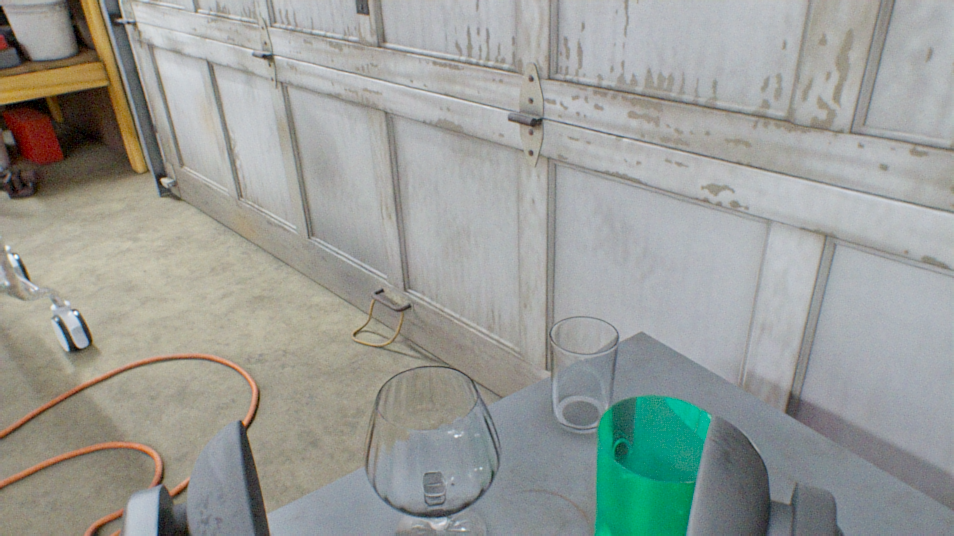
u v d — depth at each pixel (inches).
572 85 44.09
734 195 38.48
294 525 21.42
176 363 70.48
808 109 33.93
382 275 71.85
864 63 31.45
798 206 36.03
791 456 23.07
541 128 47.24
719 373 44.39
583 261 49.74
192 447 59.37
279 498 53.81
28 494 55.51
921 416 35.86
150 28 93.51
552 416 25.31
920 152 31.06
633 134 41.97
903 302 34.44
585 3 41.74
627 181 43.88
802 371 39.67
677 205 42.09
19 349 74.12
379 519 21.47
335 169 71.50
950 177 30.57
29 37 110.65
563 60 44.51
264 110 78.57
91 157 131.38
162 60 95.96
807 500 4.86
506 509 21.59
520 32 45.69
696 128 38.71
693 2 36.77
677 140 39.88
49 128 126.92
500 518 21.29
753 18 34.78
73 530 52.05
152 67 98.42
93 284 86.34
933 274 32.97
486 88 49.93
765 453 23.23
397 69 56.85
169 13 87.00
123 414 63.72
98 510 53.65
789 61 34.25
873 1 30.32
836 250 35.93
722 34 36.23
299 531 21.20
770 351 40.45
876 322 35.78
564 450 23.75
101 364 70.94
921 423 36.00
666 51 38.93
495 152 52.46
